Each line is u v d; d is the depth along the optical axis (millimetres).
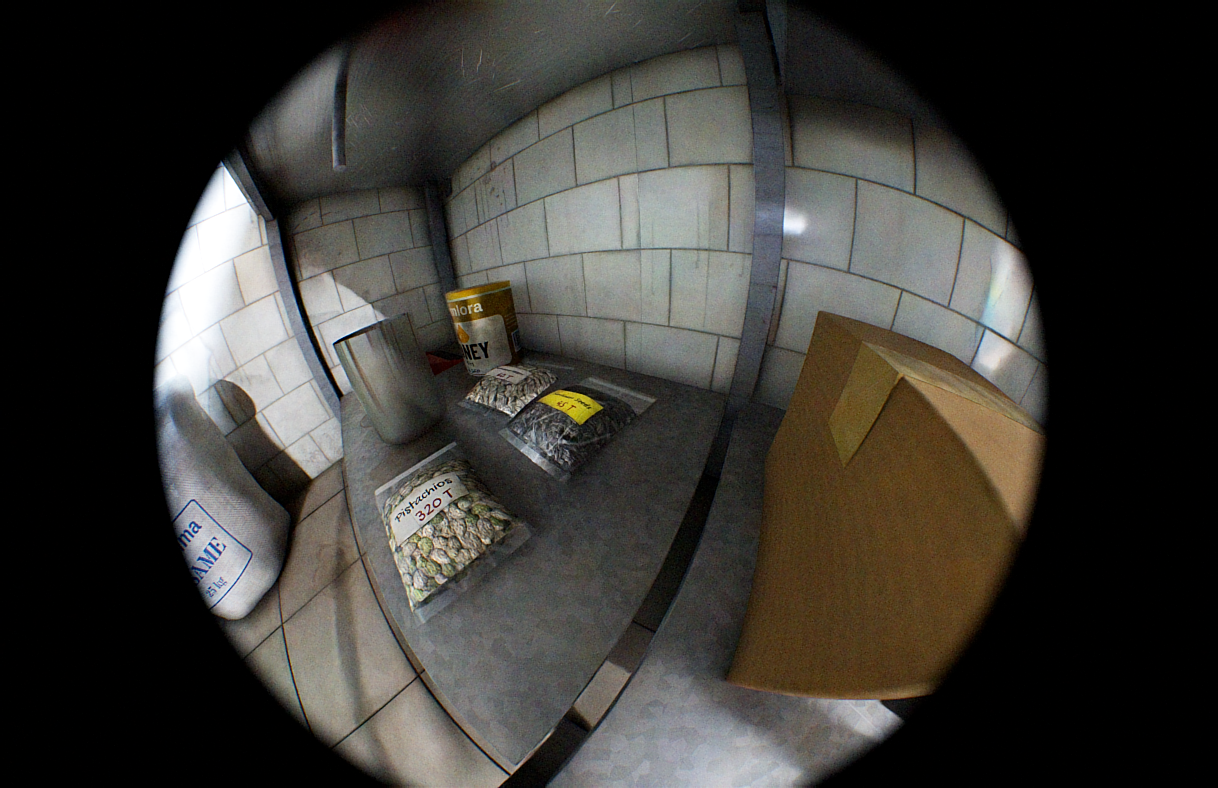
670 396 413
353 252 435
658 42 119
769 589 113
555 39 112
